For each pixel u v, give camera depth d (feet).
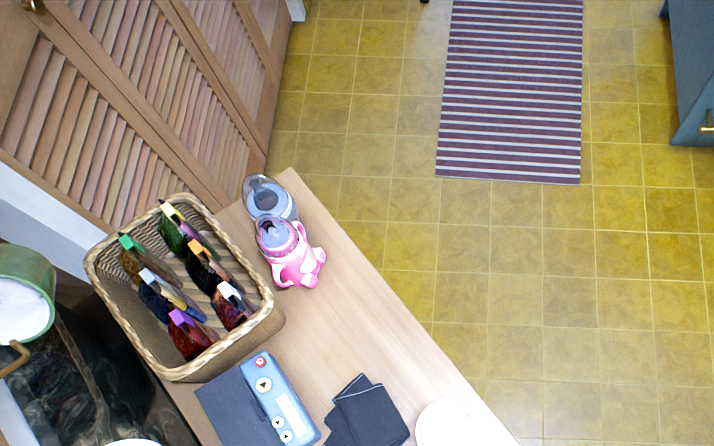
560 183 6.268
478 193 6.249
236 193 5.655
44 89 3.089
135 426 2.101
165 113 4.279
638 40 6.938
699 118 5.943
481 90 6.681
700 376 5.567
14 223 2.569
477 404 2.598
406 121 6.563
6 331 1.671
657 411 5.456
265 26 6.227
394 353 2.679
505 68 6.785
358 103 6.649
